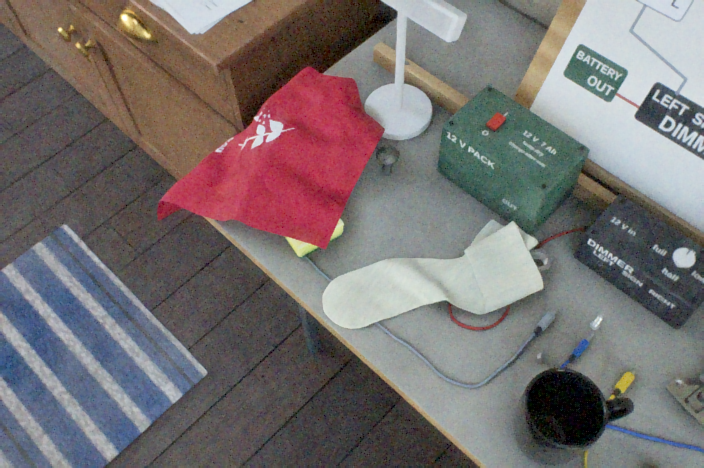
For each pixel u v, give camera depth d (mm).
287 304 1708
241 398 1588
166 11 1093
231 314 1698
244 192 895
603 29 878
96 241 1819
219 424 1558
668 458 757
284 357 1636
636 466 753
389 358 825
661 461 755
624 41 867
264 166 903
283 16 1081
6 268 1778
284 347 1650
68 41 1490
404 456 1509
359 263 894
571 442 755
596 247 836
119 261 1785
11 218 1864
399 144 993
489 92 902
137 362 1635
